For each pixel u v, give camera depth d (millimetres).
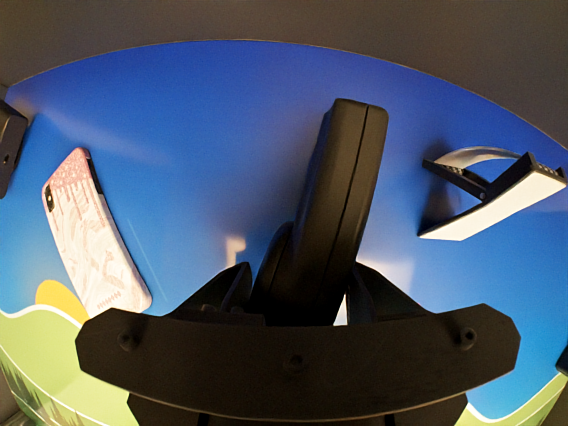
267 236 173
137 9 123
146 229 176
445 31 111
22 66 151
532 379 162
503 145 166
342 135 101
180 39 172
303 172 172
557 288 162
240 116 174
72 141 179
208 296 101
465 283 168
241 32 163
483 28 91
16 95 185
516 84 123
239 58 174
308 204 106
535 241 164
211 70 174
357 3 114
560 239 162
